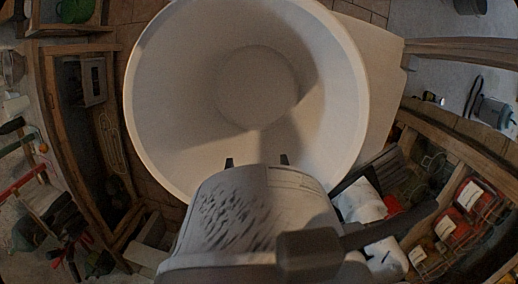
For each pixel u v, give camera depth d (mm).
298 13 131
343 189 466
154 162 199
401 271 223
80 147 1284
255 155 346
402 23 932
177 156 242
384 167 435
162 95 217
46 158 672
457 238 242
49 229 578
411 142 511
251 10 156
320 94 260
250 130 444
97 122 1310
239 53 363
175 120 258
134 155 1623
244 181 69
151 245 1724
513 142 204
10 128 435
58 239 627
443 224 299
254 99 409
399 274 222
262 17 175
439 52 210
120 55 1157
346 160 179
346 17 311
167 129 237
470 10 578
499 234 194
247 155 346
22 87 441
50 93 566
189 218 63
